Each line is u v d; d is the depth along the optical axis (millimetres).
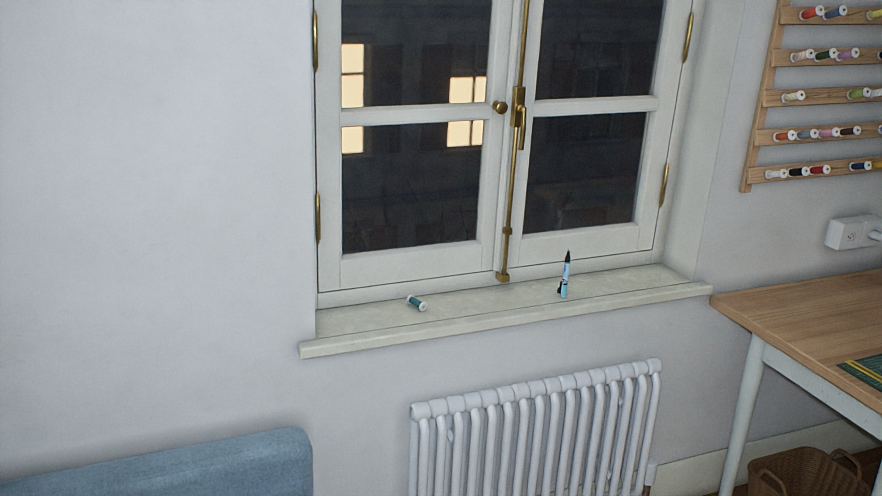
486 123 1964
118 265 1595
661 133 2171
